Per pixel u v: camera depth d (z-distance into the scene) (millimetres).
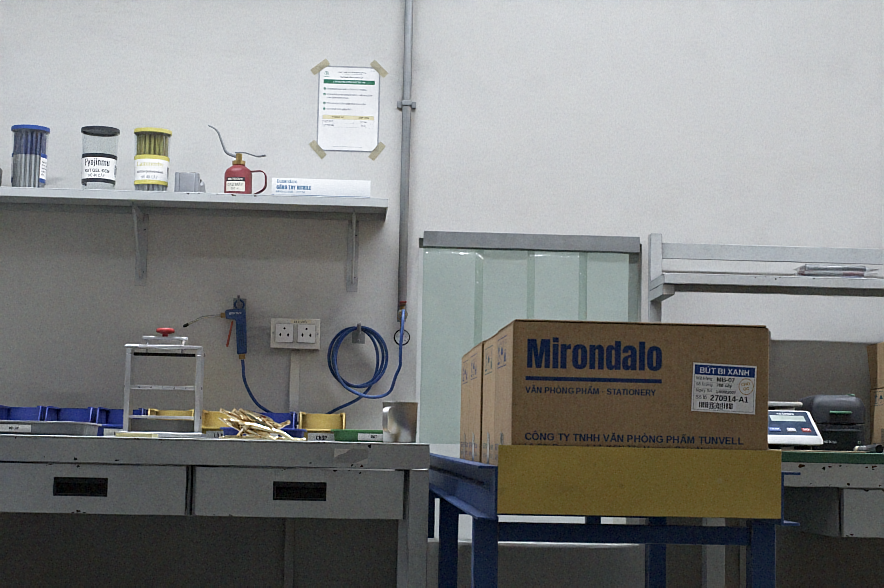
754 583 2747
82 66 4246
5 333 4170
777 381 4271
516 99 4303
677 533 2752
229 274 4217
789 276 4045
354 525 4174
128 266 4204
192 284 4209
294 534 4163
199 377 3842
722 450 2633
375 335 4181
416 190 4265
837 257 4268
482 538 2728
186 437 3787
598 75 4321
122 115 4240
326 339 4215
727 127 4328
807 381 4276
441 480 3995
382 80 4287
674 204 4300
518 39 4318
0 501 3420
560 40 4325
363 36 4296
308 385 4201
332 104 4272
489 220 4268
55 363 4170
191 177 4038
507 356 2714
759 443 2642
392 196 4260
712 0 4358
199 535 4150
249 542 4155
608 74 4323
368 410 4204
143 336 3854
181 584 4136
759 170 4322
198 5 4279
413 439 3526
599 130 4308
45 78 4238
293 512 3452
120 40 4258
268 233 4232
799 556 4231
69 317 4183
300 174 4252
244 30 4279
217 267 4216
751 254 4256
